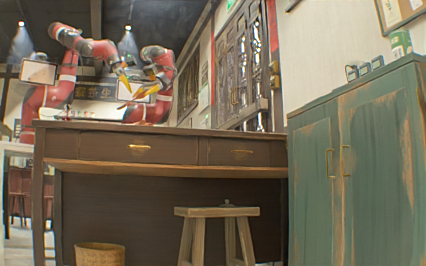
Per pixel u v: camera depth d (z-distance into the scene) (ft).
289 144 4.544
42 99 5.939
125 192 5.853
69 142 4.061
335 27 5.573
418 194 2.343
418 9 3.607
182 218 6.061
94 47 5.405
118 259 4.624
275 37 7.873
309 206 3.942
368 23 4.702
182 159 4.447
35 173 3.836
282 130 7.382
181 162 4.436
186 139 4.512
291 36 7.147
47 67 6.400
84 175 5.691
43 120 3.939
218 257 6.111
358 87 3.243
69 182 5.586
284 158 4.888
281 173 5.454
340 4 5.397
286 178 6.729
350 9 5.129
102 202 5.699
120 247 5.058
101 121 21.026
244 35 9.884
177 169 4.637
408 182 2.465
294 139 4.409
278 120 7.590
